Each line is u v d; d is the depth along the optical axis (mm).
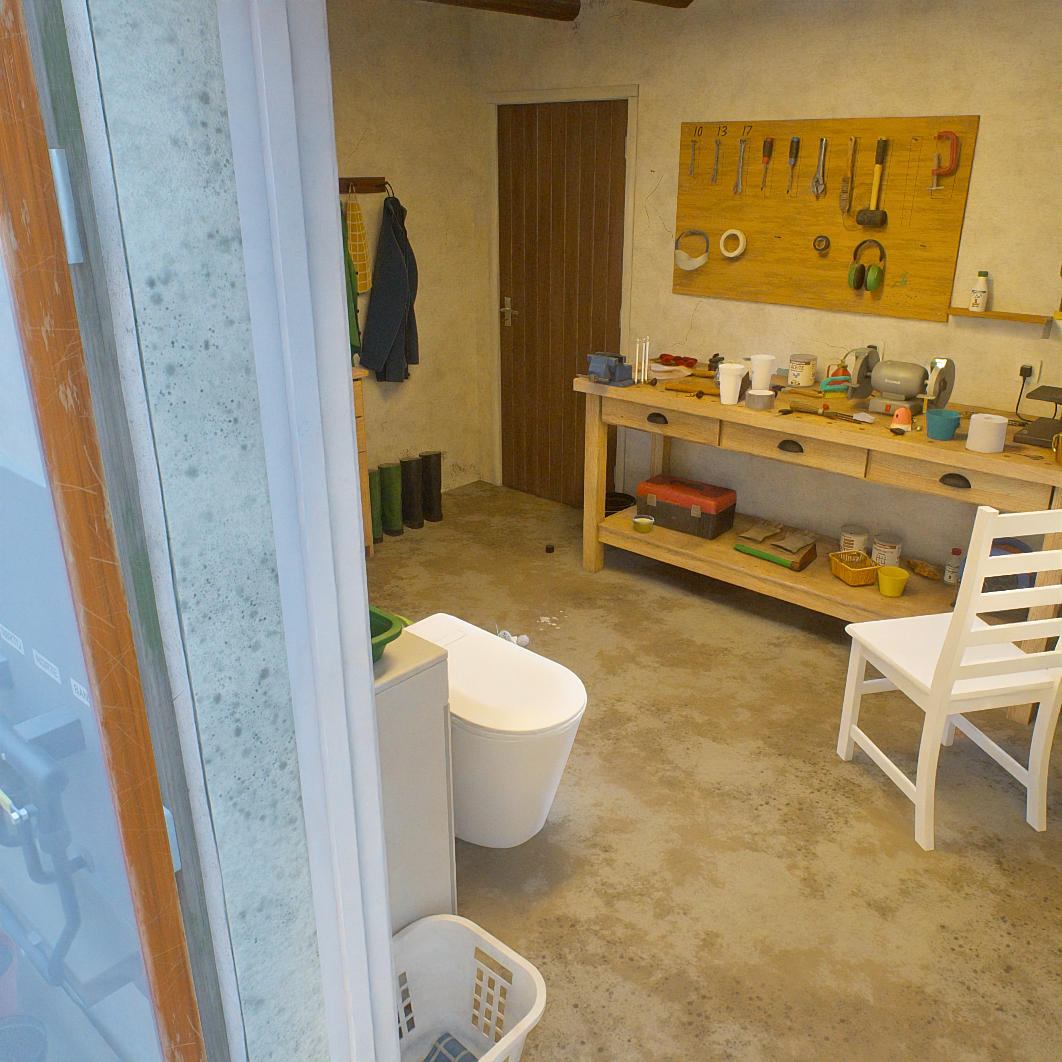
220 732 900
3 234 664
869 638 2801
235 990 1002
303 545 913
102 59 677
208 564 845
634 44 4147
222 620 870
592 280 4656
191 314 775
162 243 743
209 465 821
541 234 4787
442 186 4846
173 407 783
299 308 836
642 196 4331
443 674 1933
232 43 745
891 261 3652
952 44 3326
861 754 3035
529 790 2490
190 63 725
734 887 2482
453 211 4942
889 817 2746
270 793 965
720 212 4074
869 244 3690
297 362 849
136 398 774
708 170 4058
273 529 888
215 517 838
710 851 2611
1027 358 3443
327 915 1074
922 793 2601
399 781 1913
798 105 3743
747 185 3959
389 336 4618
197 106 737
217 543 846
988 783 2895
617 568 4400
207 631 861
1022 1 3153
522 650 2709
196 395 796
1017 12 3171
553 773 2516
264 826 970
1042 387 3166
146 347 753
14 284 676
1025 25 3166
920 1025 2089
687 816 2749
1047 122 3201
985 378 3558
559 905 2422
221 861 939
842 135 3645
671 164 4188
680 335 4398
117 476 801
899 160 3532
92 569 768
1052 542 2973
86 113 703
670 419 3829
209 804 915
